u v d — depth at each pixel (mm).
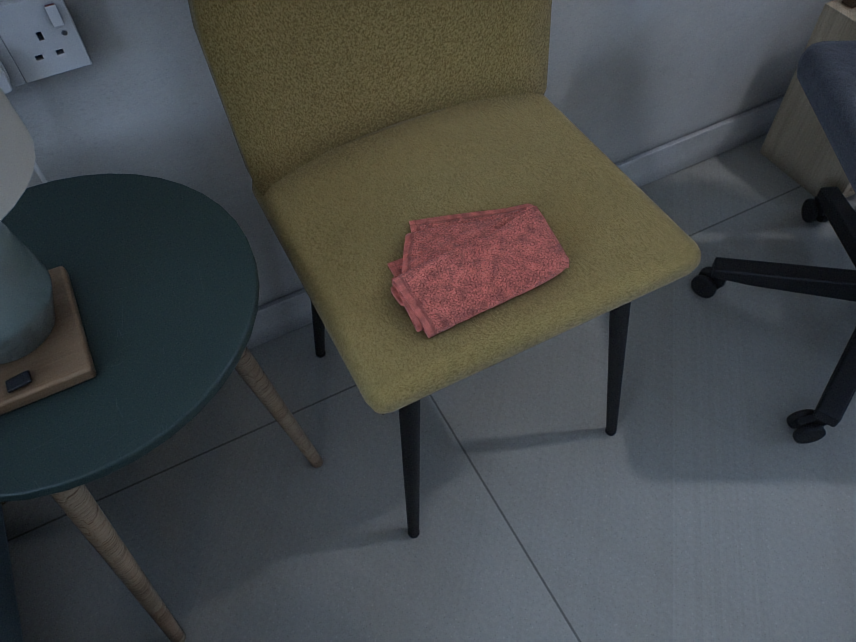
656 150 1507
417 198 909
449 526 1127
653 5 1208
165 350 674
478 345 773
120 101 890
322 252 858
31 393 632
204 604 1066
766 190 1560
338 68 907
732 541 1101
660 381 1277
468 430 1228
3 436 623
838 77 1017
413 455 947
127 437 619
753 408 1239
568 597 1058
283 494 1167
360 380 759
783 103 1523
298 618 1050
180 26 858
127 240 761
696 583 1065
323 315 817
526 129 986
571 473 1176
